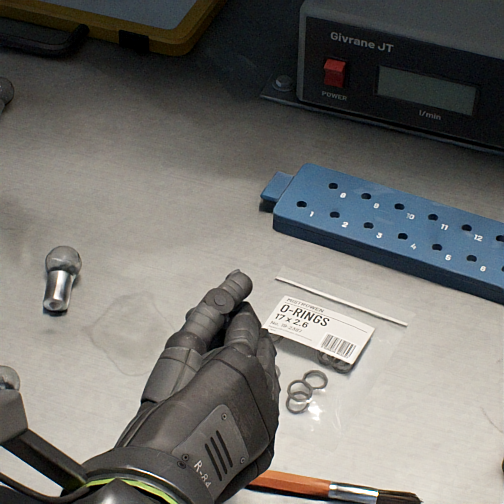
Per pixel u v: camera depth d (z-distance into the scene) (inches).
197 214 34.24
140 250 33.33
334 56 35.01
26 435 19.59
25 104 37.28
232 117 36.93
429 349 31.17
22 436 19.51
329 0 34.60
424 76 34.51
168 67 38.48
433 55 33.95
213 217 34.17
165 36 38.45
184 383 22.49
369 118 36.74
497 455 29.04
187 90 37.75
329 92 36.11
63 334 31.38
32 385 30.29
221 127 36.63
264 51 39.06
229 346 23.33
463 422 29.68
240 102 37.39
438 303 32.19
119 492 19.43
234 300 24.23
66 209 34.33
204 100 37.44
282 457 28.99
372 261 33.10
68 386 30.29
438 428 29.56
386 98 35.46
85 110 37.10
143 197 34.66
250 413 22.95
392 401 30.09
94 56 38.84
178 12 39.34
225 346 23.38
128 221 34.04
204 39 39.44
